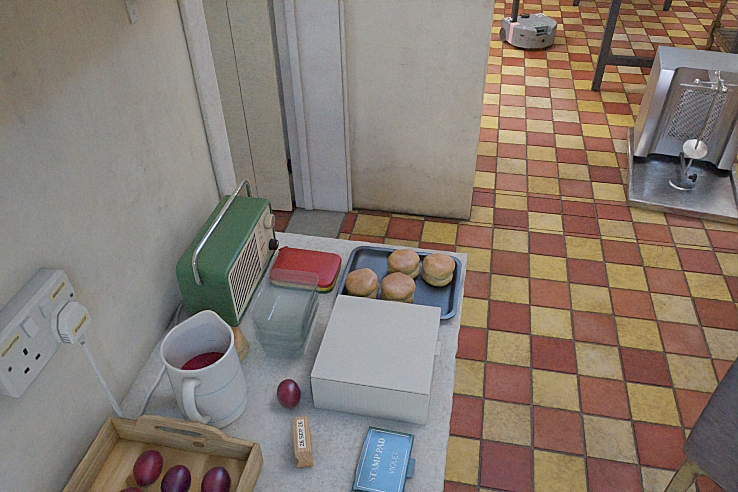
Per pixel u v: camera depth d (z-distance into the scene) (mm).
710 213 2615
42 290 734
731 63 2753
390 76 2289
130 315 998
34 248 755
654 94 2788
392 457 890
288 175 2687
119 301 961
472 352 2066
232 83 2339
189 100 1117
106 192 893
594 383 1955
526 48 4256
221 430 874
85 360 888
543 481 1691
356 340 987
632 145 3080
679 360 2025
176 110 1073
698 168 2950
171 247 1113
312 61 2280
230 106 2407
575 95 3653
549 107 3524
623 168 2991
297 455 873
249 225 1131
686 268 2391
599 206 2733
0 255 700
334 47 2227
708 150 2925
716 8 4911
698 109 2809
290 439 939
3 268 707
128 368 1010
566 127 3327
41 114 740
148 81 971
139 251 1004
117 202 924
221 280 1031
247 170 2600
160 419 875
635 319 2178
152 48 972
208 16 2178
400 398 921
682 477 1473
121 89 901
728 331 2125
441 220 2665
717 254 2457
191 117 1132
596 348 2072
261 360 1065
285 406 962
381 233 2596
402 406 934
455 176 2519
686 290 2293
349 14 2166
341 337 992
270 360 1065
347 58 2276
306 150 2532
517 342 2098
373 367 942
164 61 1013
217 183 1276
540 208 2727
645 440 1788
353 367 942
